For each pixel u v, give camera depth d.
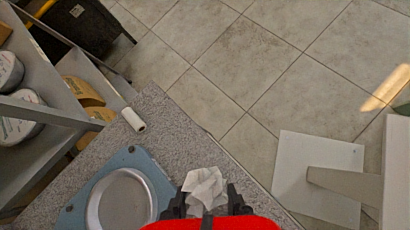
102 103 0.947
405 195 0.337
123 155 0.465
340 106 1.221
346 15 1.371
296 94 1.306
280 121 1.284
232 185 0.188
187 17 1.712
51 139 0.521
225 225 0.113
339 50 1.317
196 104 1.463
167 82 1.578
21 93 0.539
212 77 1.492
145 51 1.722
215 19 1.634
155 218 0.405
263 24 1.511
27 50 0.649
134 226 0.412
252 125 1.321
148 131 0.491
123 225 0.419
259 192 0.393
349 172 0.686
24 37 0.672
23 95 0.534
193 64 1.565
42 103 0.527
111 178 0.444
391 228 0.330
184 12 1.736
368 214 1.044
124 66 1.733
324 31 1.378
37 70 0.610
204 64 1.541
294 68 1.358
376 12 1.326
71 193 0.496
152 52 1.700
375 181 0.540
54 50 1.350
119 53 1.789
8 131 0.511
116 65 1.759
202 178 0.175
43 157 0.511
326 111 1.233
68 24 1.304
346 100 1.222
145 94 0.524
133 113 0.487
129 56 1.751
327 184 0.850
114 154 0.497
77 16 1.310
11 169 0.526
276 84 1.357
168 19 1.759
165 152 0.465
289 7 1.496
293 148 1.209
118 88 1.468
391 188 0.344
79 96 0.843
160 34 1.733
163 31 1.734
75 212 0.455
